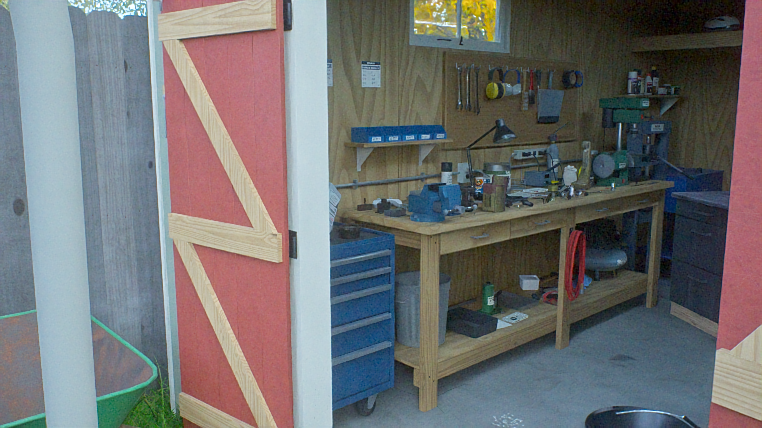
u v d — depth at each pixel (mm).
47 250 298
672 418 2496
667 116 5762
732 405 1036
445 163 3726
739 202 1016
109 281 2893
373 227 3219
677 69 5707
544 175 4160
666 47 4971
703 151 5622
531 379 3422
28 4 275
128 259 2940
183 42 2199
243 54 2008
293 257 2055
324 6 1981
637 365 3596
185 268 2368
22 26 278
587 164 4049
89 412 323
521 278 4291
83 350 315
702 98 5578
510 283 4448
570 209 3706
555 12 4419
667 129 4983
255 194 2038
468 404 3140
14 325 2446
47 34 281
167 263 2832
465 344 3323
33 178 292
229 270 2197
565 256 3734
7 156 2555
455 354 3225
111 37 2770
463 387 3328
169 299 2860
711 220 3998
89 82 2731
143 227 2967
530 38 4264
